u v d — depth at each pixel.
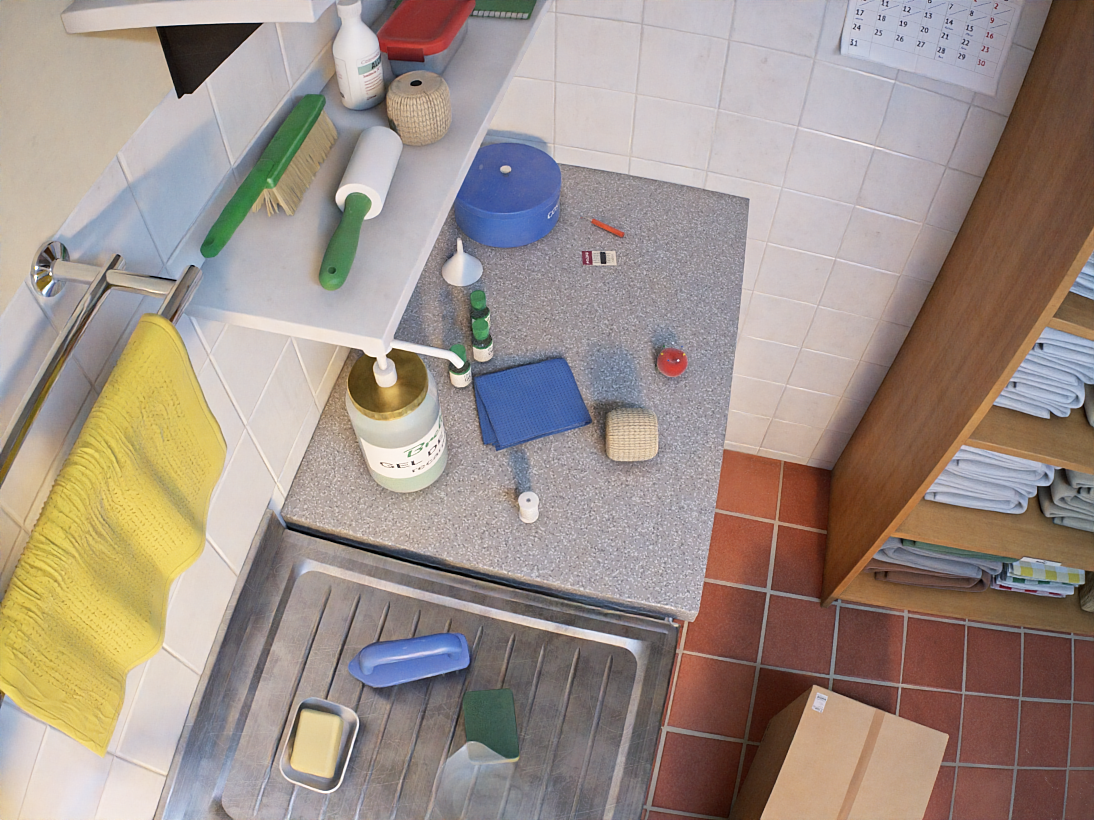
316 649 1.051
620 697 1.017
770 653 1.926
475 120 0.937
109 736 0.493
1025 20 1.003
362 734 0.986
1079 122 0.883
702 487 1.170
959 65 1.121
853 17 1.126
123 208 0.653
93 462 0.455
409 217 0.842
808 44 1.200
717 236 1.454
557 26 1.305
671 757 1.787
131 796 0.790
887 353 1.764
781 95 1.303
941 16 1.063
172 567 0.572
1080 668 1.825
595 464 1.193
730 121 1.382
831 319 1.729
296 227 0.838
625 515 1.147
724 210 1.494
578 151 1.535
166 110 0.675
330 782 0.939
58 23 0.490
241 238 0.832
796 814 1.381
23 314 0.546
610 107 1.427
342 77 0.913
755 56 1.253
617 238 1.448
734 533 2.115
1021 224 1.098
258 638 1.050
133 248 0.684
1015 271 1.111
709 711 1.848
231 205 0.755
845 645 1.927
